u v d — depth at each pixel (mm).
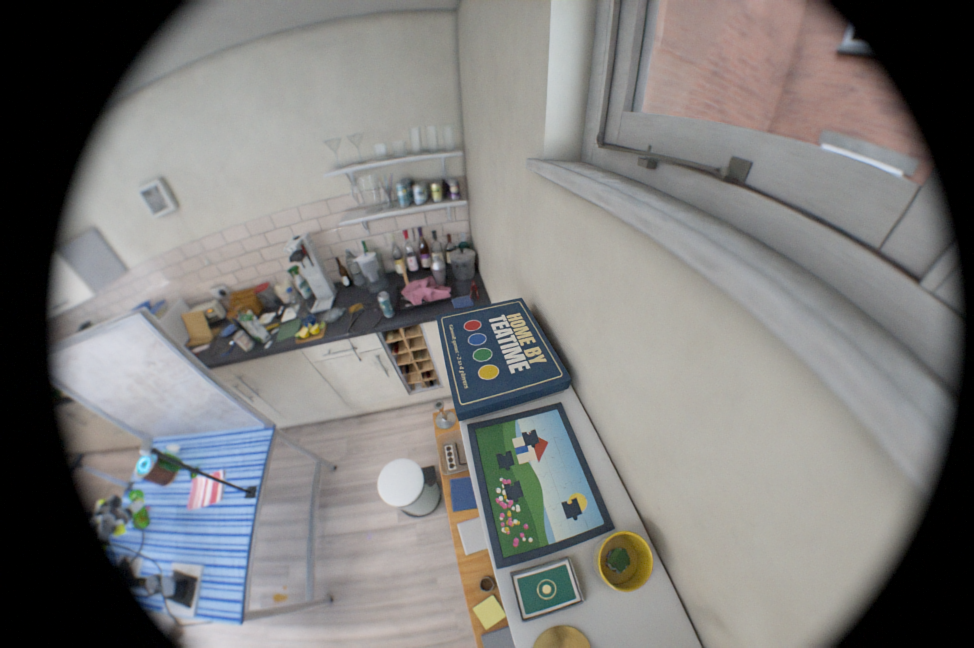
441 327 626
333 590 970
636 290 310
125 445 1194
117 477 1011
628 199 260
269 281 1441
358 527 1263
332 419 1802
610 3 247
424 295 1479
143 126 552
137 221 793
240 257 1253
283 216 1219
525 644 231
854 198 113
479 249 1504
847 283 129
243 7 372
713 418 218
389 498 1082
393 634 852
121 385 571
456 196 1371
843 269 130
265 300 1485
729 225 228
